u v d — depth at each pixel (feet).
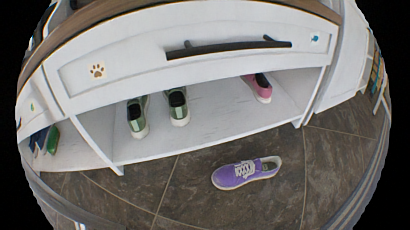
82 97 0.694
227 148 1.681
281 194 1.290
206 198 1.336
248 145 1.692
